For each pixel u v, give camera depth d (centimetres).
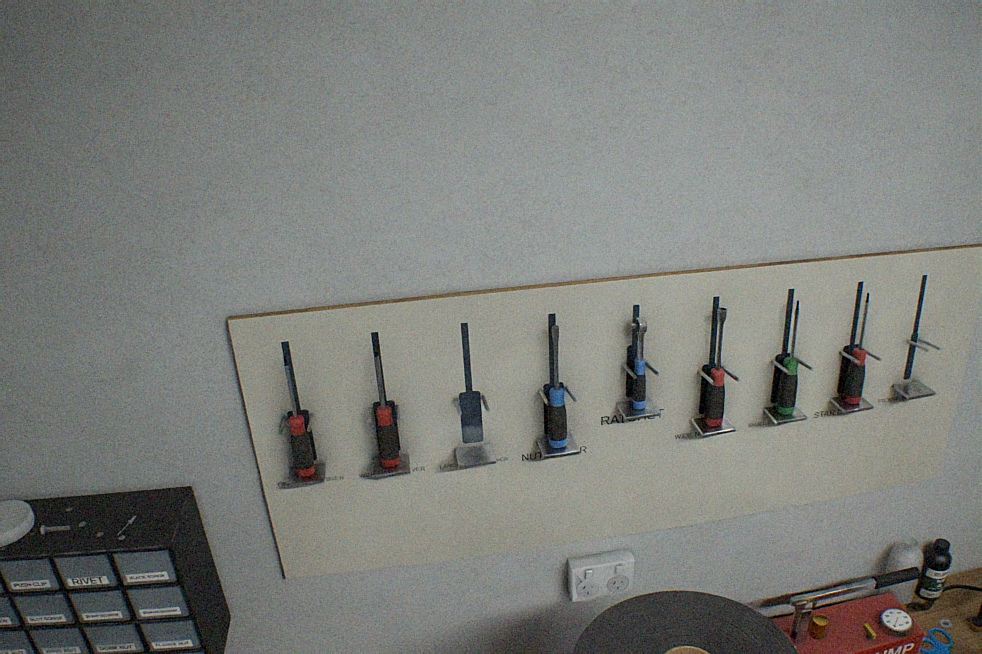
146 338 111.0
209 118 100.0
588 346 119.8
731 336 122.7
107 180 101.1
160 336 111.2
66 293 106.5
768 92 109.1
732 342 123.2
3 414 112.4
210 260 107.8
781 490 137.5
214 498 123.5
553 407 119.2
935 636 142.0
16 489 117.9
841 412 132.4
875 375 130.3
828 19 105.7
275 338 112.1
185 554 112.7
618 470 130.1
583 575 136.2
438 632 141.8
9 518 109.7
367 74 100.8
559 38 102.2
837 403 128.4
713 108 109.0
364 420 119.5
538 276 115.8
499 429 123.5
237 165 103.1
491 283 115.2
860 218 119.4
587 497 131.5
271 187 105.0
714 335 122.2
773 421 125.6
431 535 130.2
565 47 102.8
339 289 112.3
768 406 129.4
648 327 119.9
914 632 132.0
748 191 114.9
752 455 133.1
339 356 114.7
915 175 117.7
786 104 110.1
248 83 99.0
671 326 120.4
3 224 101.1
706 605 106.8
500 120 105.7
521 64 103.0
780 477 136.2
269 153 103.1
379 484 124.6
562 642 147.5
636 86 106.3
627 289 116.8
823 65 108.4
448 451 123.9
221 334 112.5
